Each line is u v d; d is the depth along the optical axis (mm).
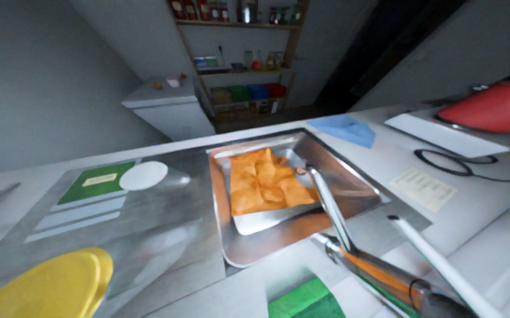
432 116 384
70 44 680
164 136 1294
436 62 1002
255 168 455
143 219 206
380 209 224
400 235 194
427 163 314
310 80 1900
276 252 177
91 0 794
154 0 864
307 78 1833
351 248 142
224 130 1765
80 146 540
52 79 536
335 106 2500
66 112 539
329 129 427
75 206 221
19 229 195
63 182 260
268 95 1646
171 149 346
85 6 808
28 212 214
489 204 236
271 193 367
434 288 84
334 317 117
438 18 1731
